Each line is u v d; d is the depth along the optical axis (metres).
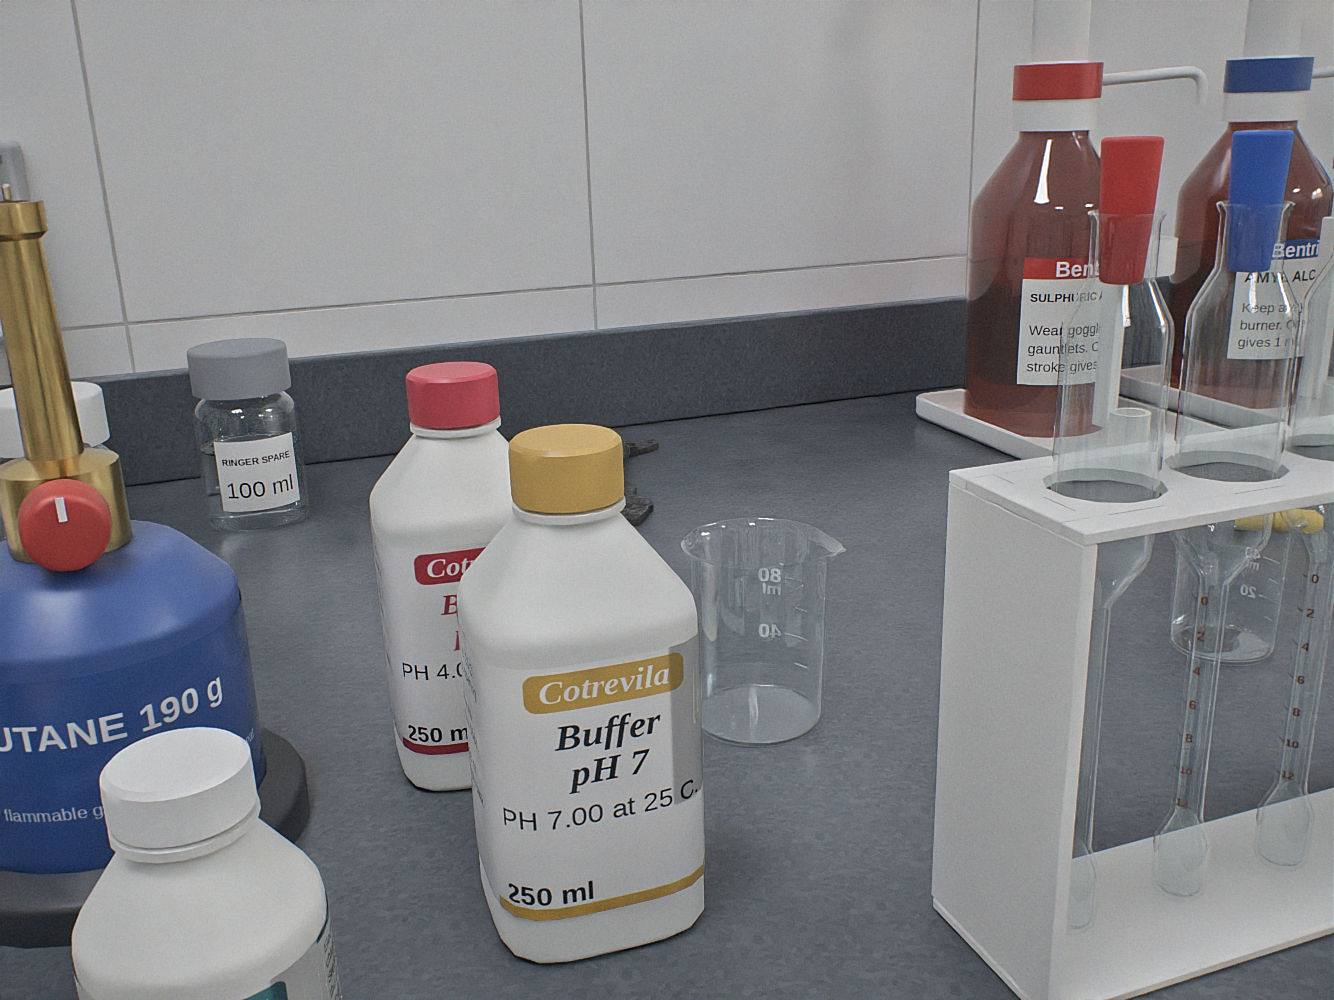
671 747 0.327
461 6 0.781
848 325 0.928
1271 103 0.825
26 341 0.349
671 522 0.686
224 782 0.234
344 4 0.757
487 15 0.787
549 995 0.326
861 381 0.945
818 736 0.453
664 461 0.802
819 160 0.894
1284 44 0.821
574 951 0.336
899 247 0.936
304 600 0.594
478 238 0.825
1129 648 0.516
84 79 0.720
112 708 0.348
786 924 0.351
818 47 0.869
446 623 0.403
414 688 0.411
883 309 0.935
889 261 0.936
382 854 0.390
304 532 0.689
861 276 0.932
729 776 0.429
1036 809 0.300
